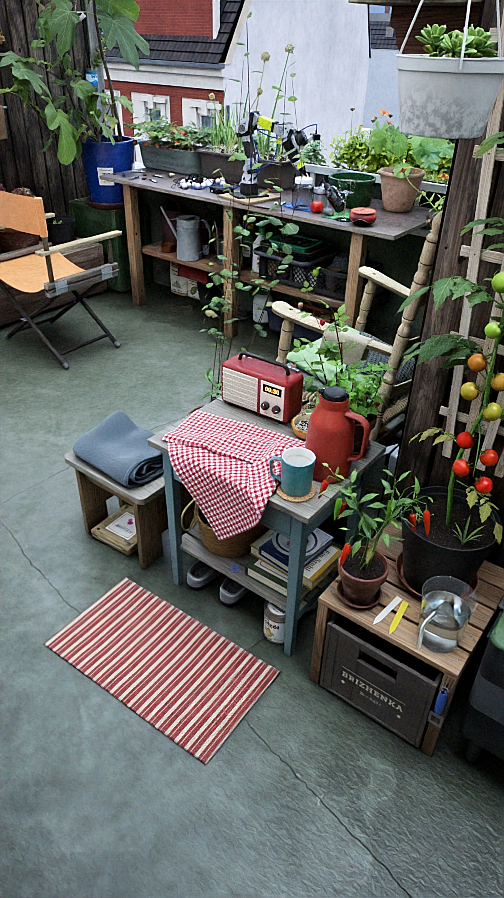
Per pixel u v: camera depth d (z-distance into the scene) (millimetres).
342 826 1434
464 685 1753
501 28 1135
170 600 1990
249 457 1650
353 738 1614
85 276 3172
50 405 2994
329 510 1654
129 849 1385
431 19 1384
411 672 1476
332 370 2302
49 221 4072
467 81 943
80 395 3081
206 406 1891
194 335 3714
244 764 1550
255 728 1631
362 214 2847
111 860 1365
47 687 1719
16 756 1555
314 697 1711
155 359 3434
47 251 2940
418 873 1357
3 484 2472
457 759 1573
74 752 1567
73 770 1529
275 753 1576
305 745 1595
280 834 1417
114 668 1768
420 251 3175
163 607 1957
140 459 1932
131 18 3511
